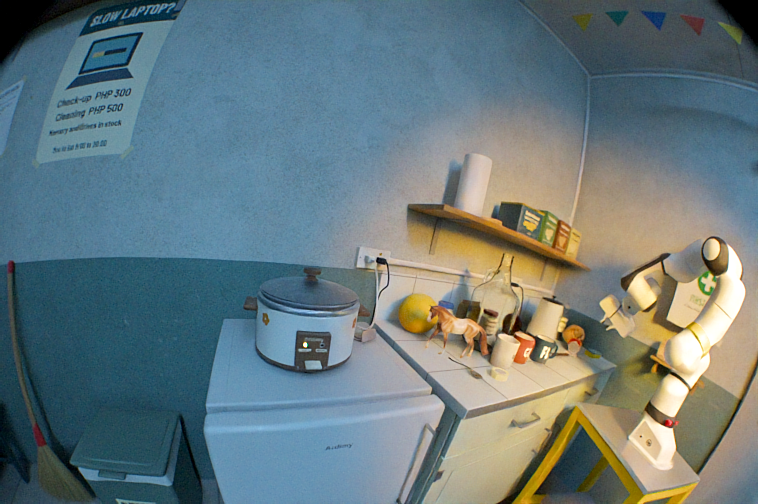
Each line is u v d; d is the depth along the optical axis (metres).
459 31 0.663
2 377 0.350
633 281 0.768
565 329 1.344
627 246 1.084
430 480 0.697
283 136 0.657
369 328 0.899
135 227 0.562
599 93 0.987
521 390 0.715
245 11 0.390
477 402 0.618
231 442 0.396
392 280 1.006
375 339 0.860
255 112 0.588
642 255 1.010
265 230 0.756
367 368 0.675
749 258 0.453
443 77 0.747
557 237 1.148
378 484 0.619
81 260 0.495
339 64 0.608
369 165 0.805
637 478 0.476
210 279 0.736
